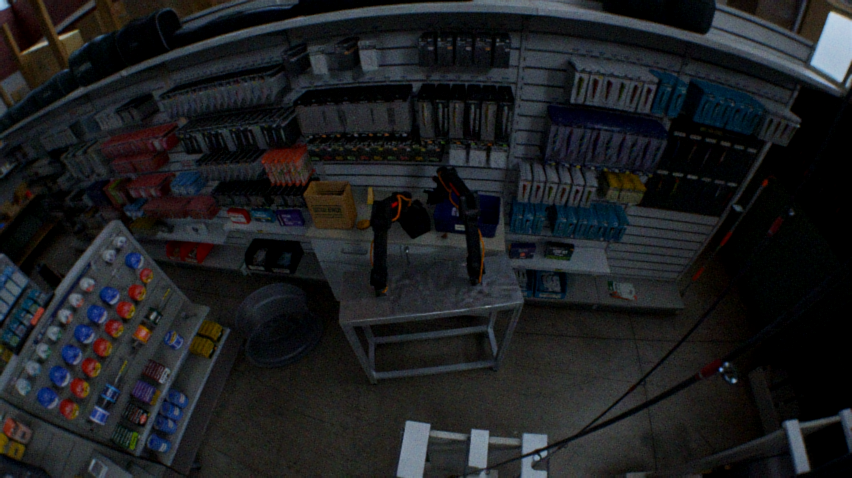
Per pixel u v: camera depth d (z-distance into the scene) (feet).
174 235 8.809
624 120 4.633
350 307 5.012
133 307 4.822
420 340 7.709
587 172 5.564
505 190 6.487
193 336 5.843
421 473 2.467
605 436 5.752
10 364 2.655
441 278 5.266
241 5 4.294
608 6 3.256
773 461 3.336
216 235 8.588
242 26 4.015
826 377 3.684
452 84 5.039
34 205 11.770
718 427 5.310
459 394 6.754
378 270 4.824
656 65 3.998
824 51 3.776
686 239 6.444
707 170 4.992
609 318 7.609
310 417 6.573
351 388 7.000
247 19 3.909
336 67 5.094
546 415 6.242
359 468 5.824
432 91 4.859
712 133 4.437
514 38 4.290
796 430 1.960
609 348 7.071
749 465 3.623
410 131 5.254
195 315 6.129
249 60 5.095
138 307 5.139
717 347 6.584
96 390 4.082
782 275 5.905
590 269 6.847
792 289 5.511
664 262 7.143
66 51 5.346
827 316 4.300
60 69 5.748
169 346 5.632
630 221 6.456
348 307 5.014
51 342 3.317
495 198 6.150
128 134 6.550
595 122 4.523
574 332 7.470
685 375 6.292
